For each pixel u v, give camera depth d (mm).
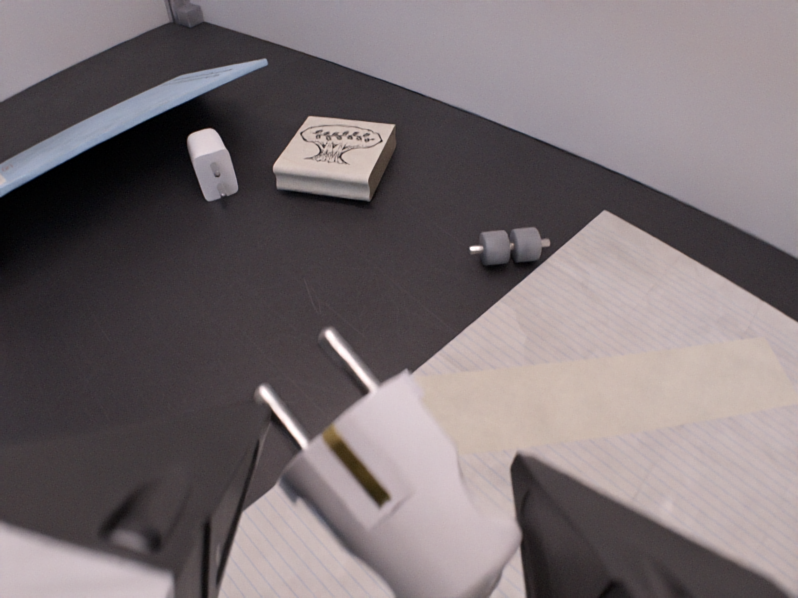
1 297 400
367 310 383
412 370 349
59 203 480
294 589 260
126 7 720
